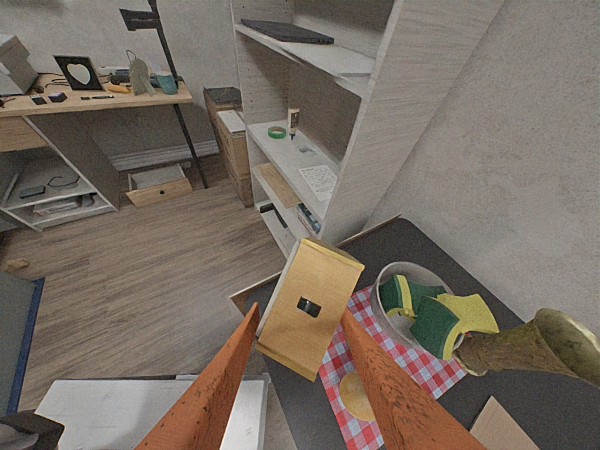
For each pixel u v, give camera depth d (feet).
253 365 3.054
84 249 3.962
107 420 1.053
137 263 3.899
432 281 1.493
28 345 2.883
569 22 1.011
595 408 1.218
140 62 3.215
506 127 1.342
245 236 4.613
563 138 1.152
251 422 1.111
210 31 4.555
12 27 3.284
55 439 0.519
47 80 3.472
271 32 1.852
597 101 1.018
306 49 1.623
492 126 1.401
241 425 1.099
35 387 2.624
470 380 1.245
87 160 4.134
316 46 1.786
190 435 0.206
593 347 0.885
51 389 1.103
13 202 3.633
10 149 3.018
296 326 0.458
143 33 4.066
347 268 0.451
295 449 2.533
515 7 1.141
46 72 3.703
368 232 1.973
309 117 3.058
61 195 3.866
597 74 0.993
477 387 1.224
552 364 0.864
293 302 0.463
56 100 2.959
